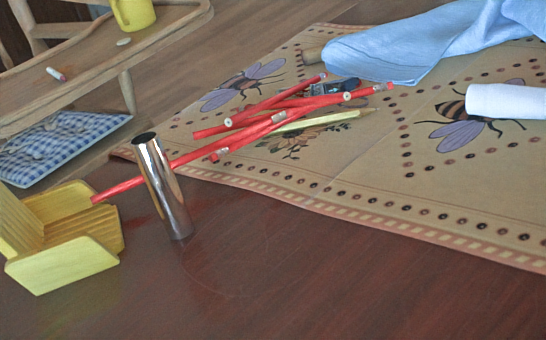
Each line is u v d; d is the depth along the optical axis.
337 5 3.542
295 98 0.692
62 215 0.624
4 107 0.968
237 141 0.628
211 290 0.490
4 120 0.901
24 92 1.004
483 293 0.417
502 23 0.728
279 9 3.750
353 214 0.520
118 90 3.309
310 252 0.497
